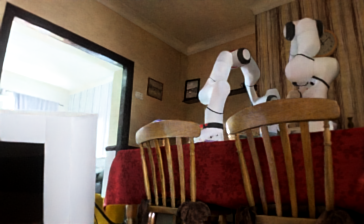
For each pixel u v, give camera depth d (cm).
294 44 176.4
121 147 336.3
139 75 375.5
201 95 184.0
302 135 105.0
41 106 611.9
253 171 127.2
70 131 97.4
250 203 121.0
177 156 157.0
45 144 97.2
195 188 139.1
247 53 188.7
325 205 106.2
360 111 257.6
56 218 97.8
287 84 308.4
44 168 97.3
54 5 293.1
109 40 344.1
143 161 163.2
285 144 109.2
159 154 153.0
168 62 426.8
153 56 402.2
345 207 102.1
